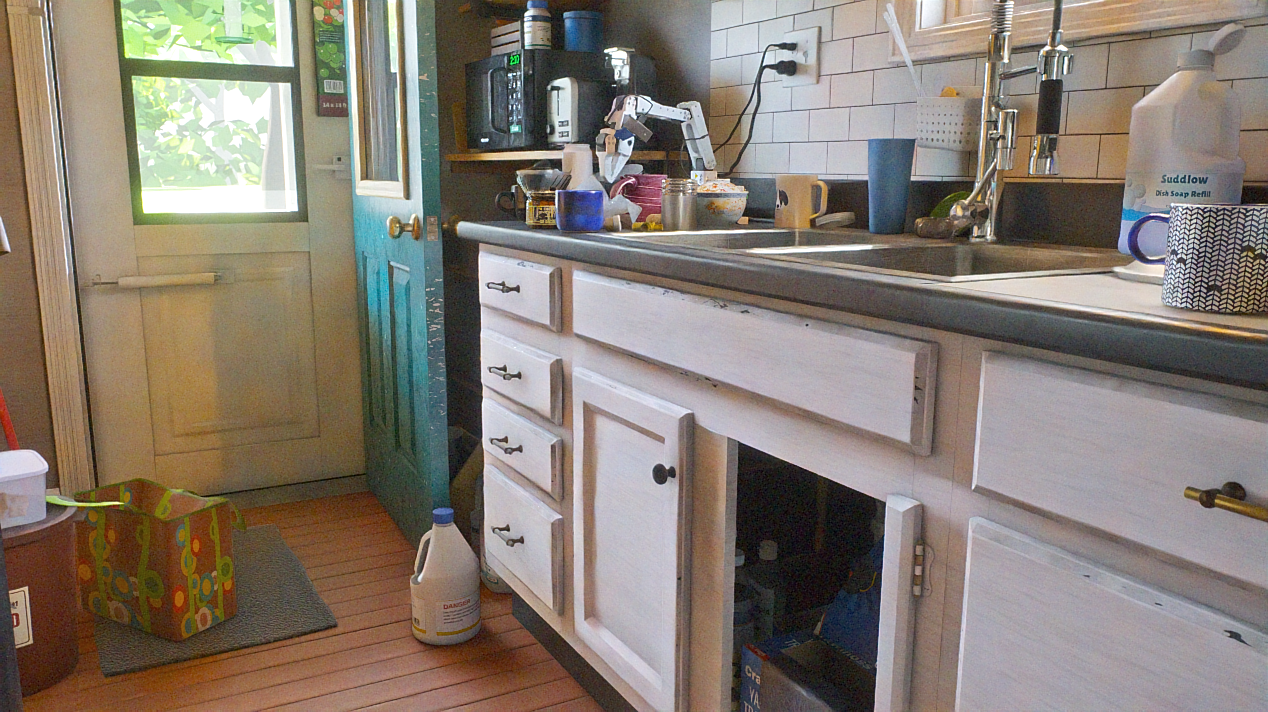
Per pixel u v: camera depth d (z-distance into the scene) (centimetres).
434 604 212.6
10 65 254.4
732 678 145.2
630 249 146.0
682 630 145.4
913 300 96.2
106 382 288.6
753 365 122.5
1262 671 70.6
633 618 159.5
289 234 306.3
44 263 264.2
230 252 298.9
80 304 275.4
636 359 153.3
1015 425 88.0
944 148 165.2
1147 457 77.0
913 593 102.7
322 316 315.5
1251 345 68.4
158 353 294.8
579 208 173.4
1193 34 133.3
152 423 297.3
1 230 228.1
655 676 154.0
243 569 253.5
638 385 153.4
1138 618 78.9
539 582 191.7
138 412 294.1
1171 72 136.4
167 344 295.3
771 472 198.9
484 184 321.8
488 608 233.5
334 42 300.3
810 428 116.8
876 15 185.3
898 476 104.5
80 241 279.2
